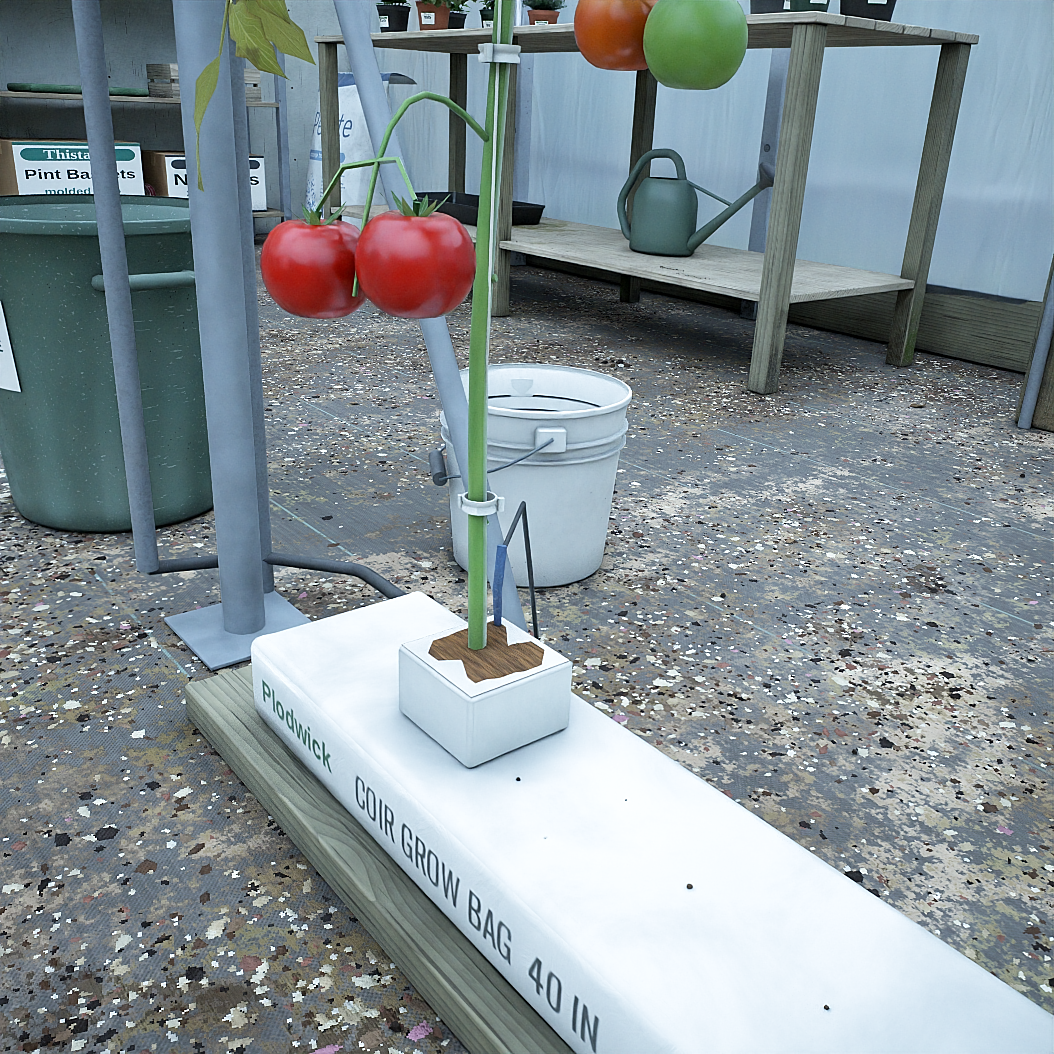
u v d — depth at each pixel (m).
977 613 1.316
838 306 2.990
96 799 0.899
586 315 3.124
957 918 0.807
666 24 0.628
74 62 3.955
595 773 0.752
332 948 0.752
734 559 1.445
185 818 0.880
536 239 3.026
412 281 0.544
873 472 1.831
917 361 2.708
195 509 1.490
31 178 3.614
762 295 2.252
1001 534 1.576
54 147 3.631
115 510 1.418
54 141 3.659
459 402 0.921
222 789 0.919
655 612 1.281
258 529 1.148
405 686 0.796
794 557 1.460
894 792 0.956
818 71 2.072
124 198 1.585
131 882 0.807
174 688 1.072
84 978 0.718
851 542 1.521
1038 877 0.855
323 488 1.641
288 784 0.867
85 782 0.920
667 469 1.799
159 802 0.899
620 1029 0.571
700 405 2.206
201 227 1.000
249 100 4.034
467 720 0.732
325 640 0.921
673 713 1.067
